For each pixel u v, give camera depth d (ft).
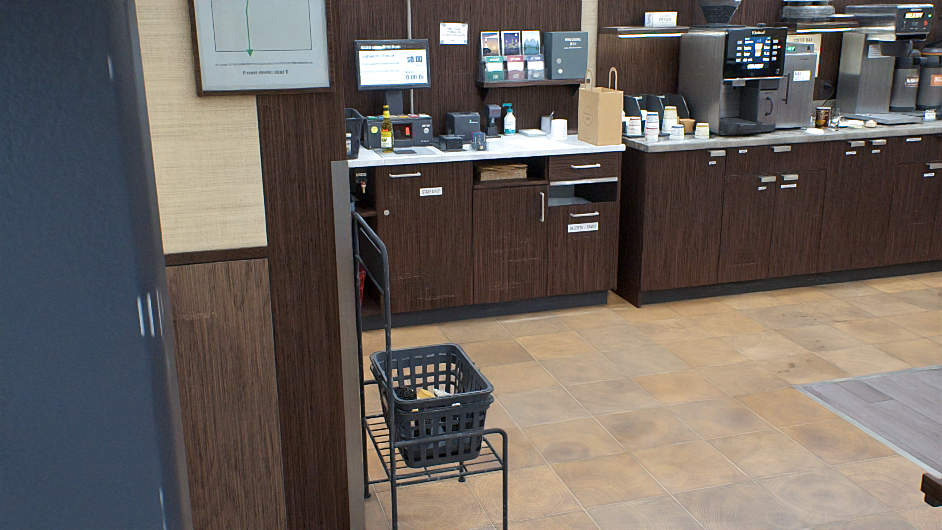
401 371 10.006
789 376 13.633
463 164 15.106
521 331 15.538
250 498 8.868
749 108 16.812
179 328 8.225
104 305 0.557
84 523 0.589
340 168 8.280
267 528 9.006
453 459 9.114
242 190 8.084
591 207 16.009
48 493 0.577
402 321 15.782
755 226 16.794
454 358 10.110
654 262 16.370
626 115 17.442
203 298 8.216
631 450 11.455
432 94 16.533
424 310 15.848
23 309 0.544
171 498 0.604
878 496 10.398
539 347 14.824
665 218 16.195
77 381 0.564
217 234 8.122
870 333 15.325
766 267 17.108
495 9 16.459
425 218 15.162
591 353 14.558
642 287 16.436
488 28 16.514
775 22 18.151
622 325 15.780
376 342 15.104
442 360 10.141
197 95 7.691
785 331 15.441
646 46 17.481
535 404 12.759
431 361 10.105
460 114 16.268
